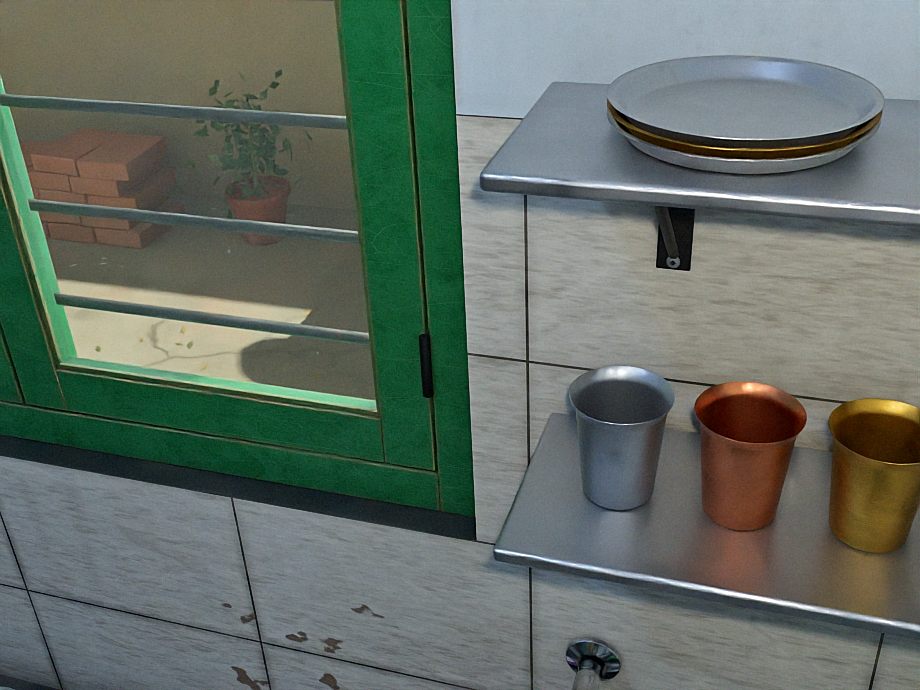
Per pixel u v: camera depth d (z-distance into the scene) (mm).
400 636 1044
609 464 706
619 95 599
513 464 886
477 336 831
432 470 964
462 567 968
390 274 862
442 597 997
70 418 1073
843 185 527
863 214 511
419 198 818
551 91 677
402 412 934
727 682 940
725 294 747
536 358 824
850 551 686
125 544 1103
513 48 702
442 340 880
